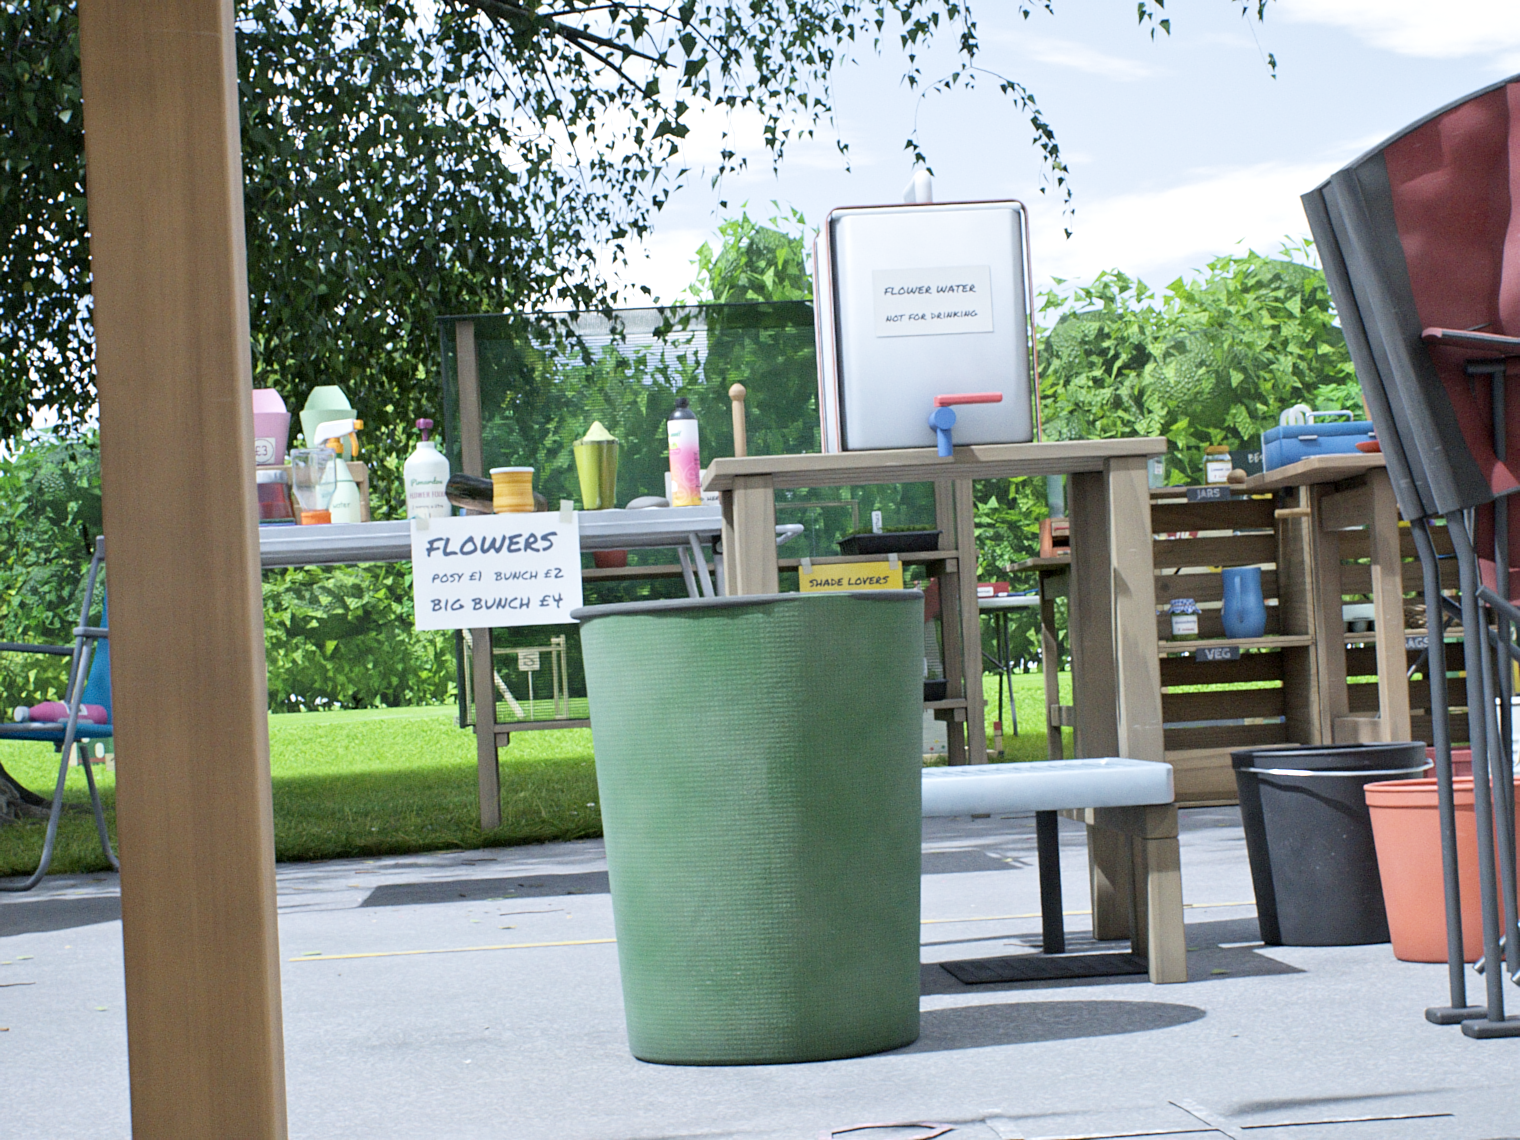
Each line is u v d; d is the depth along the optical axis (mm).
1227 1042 3051
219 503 961
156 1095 953
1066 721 10207
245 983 956
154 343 962
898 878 3128
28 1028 3830
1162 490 7781
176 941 955
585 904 5484
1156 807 3625
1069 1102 2693
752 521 3924
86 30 964
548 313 7766
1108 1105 2663
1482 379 3052
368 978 4259
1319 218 3129
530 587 5596
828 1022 3063
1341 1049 2952
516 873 6535
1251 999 3418
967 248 3955
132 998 954
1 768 11639
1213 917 4509
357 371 9919
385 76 8710
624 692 3097
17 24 8234
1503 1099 2578
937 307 3949
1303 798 3958
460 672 8259
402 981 4186
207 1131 954
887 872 3111
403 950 4699
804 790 3051
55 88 8707
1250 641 7781
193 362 963
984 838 6906
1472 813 3654
